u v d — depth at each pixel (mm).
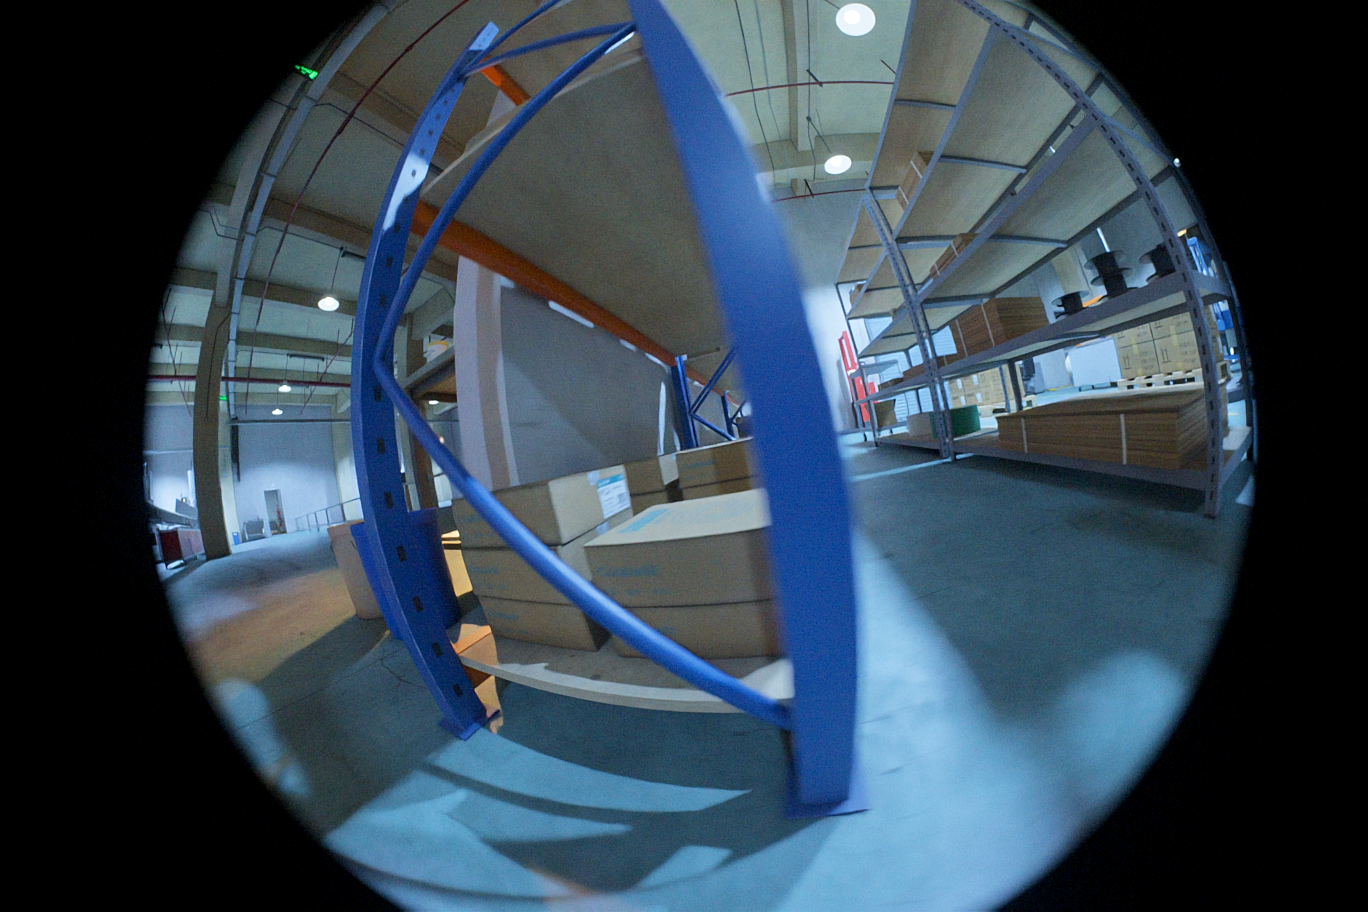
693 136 170
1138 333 773
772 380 169
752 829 156
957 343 1337
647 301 1130
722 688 205
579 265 788
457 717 282
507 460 694
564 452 888
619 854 130
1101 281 448
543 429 813
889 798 147
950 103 670
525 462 723
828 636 166
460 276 731
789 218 6718
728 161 166
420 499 985
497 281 692
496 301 693
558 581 230
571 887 81
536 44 240
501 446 697
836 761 165
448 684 299
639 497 760
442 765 200
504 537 241
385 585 286
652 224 685
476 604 809
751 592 304
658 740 305
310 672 260
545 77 556
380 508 293
